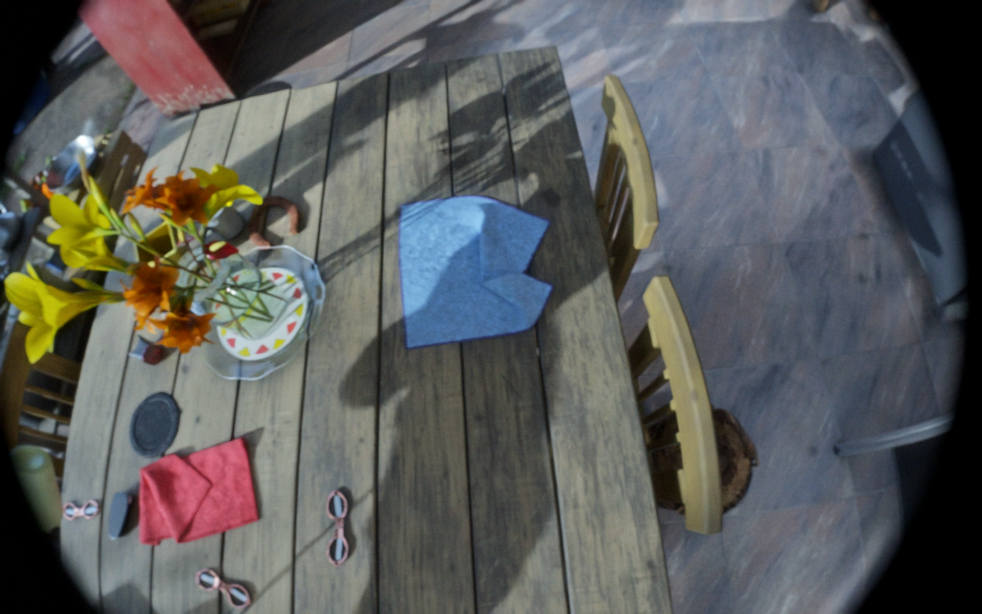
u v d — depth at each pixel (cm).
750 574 111.1
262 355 73.1
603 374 64.6
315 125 95.5
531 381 65.6
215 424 69.7
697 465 52.3
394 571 57.3
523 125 86.7
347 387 69.1
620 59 198.4
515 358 67.4
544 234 75.5
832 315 137.2
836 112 171.3
